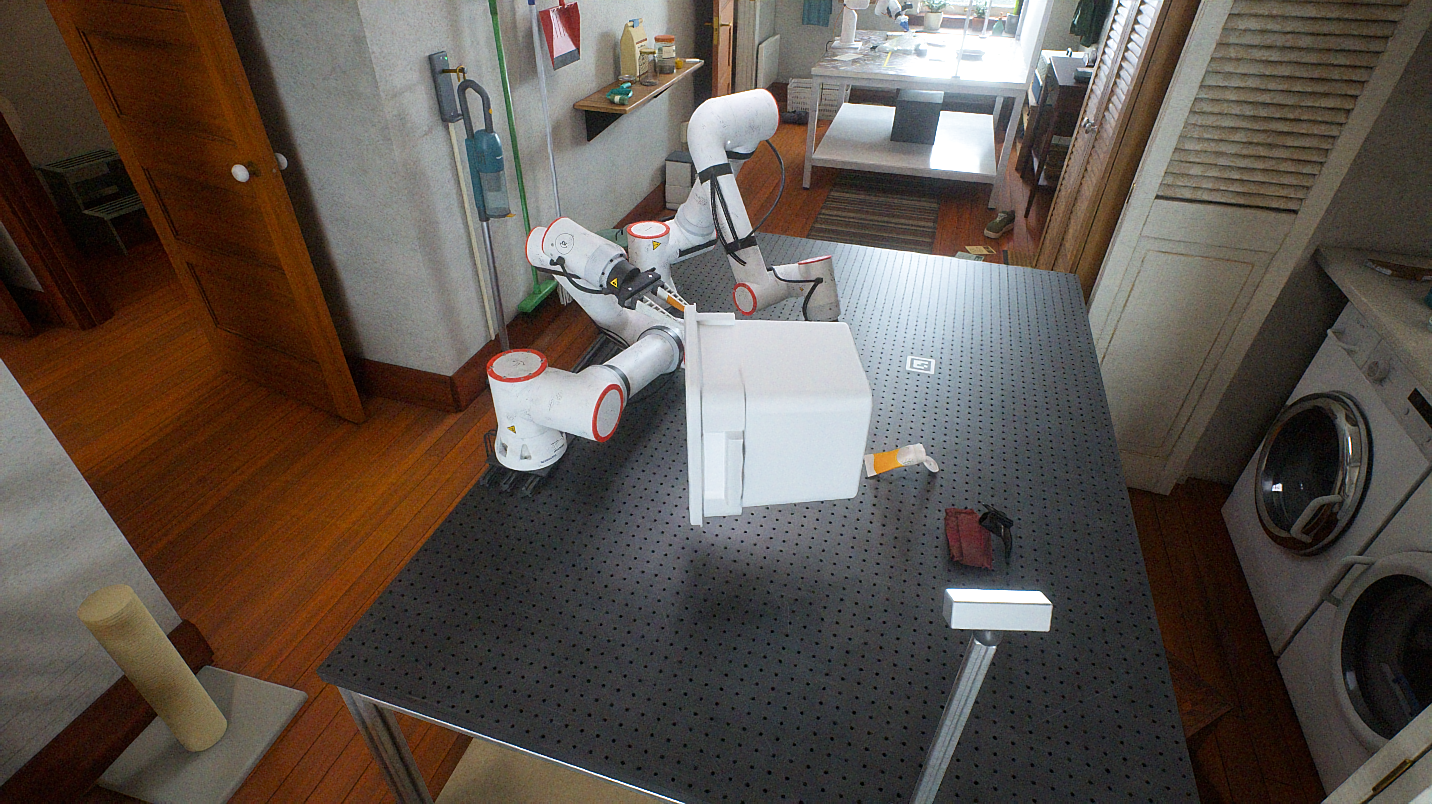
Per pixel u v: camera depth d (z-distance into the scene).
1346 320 1.971
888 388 1.761
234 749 1.750
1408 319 1.734
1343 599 1.697
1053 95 4.339
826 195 4.905
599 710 1.076
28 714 1.567
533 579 1.274
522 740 1.040
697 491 1.111
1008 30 5.880
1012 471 1.519
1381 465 1.731
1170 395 2.321
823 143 5.072
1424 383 1.555
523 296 3.213
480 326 2.931
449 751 1.779
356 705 1.198
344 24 2.088
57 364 3.142
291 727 1.827
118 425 2.805
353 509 2.448
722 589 1.260
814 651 1.161
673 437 1.601
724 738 1.044
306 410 2.894
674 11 4.260
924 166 4.687
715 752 1.026
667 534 1.364
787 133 6.076
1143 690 1.113
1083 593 1.262
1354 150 1.814
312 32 2.135
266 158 2.202
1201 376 2.260
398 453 2.685
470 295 2.823
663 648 1.163
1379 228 2.018
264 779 1.723
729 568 1.298
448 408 2.881
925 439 1.602
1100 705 1.092
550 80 3.088
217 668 1.928
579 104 3.301
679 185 4.543
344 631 2.056
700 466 1.077
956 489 1.472
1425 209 1.963
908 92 5.133
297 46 2.177
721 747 1.032
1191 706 1.664
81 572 1.613
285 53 2.204
